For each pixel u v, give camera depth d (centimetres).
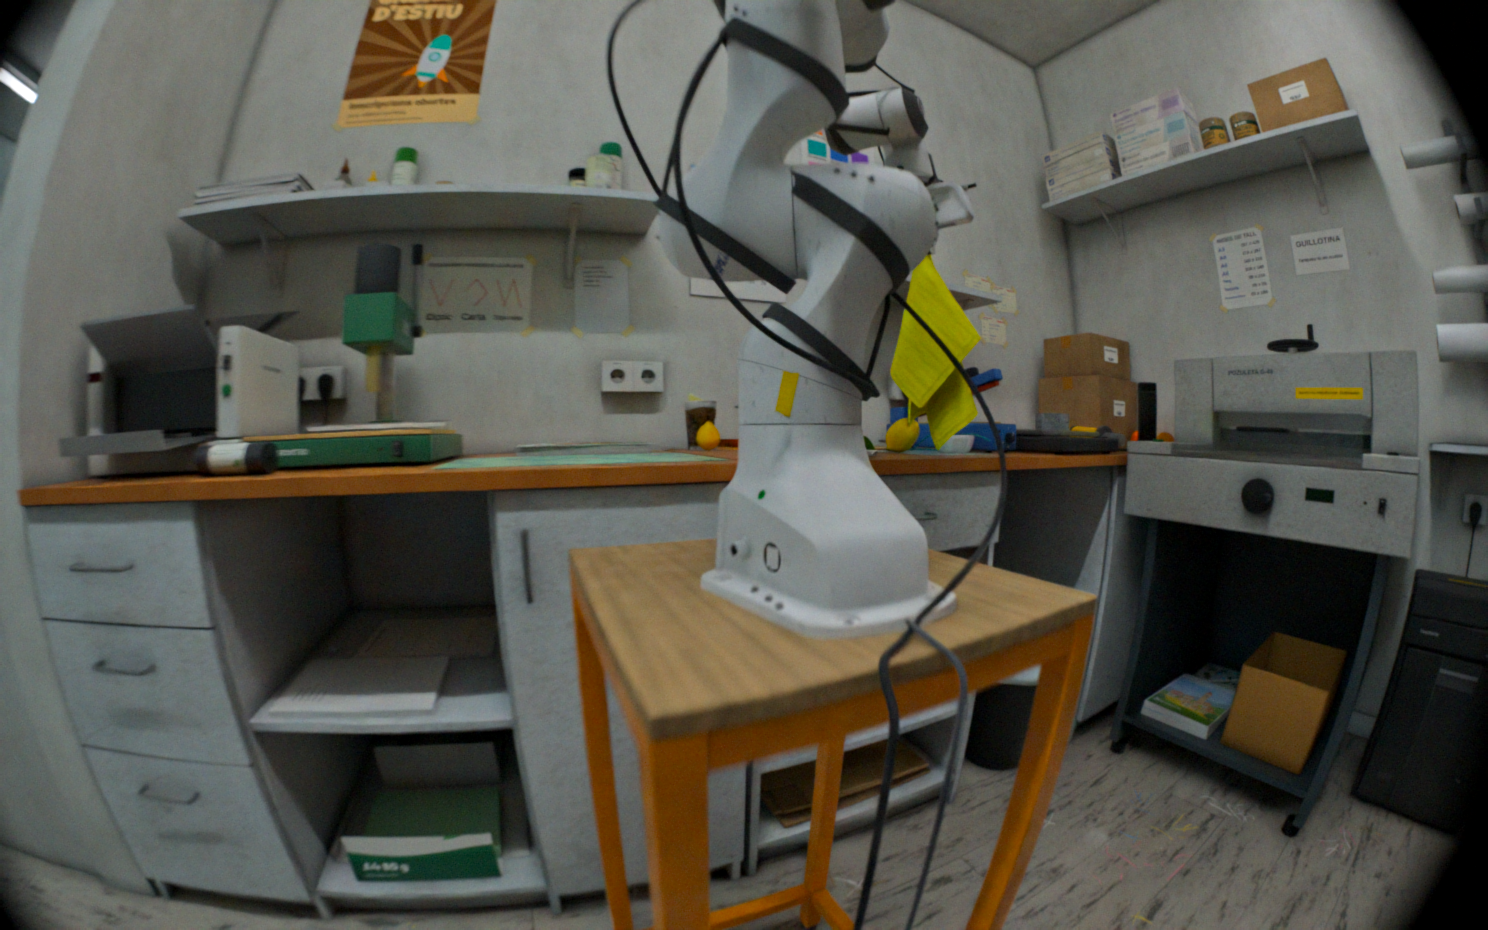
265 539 76.3
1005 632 32.1
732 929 78.2
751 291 149.9
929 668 29.6
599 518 75.7
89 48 33.5
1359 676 54.6
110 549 49.0
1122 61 144.9
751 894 87.7
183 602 54.5
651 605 39.9
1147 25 126.4
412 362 122.0
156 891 50.0
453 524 126.9
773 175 40.0
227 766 57.0
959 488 98.0
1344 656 73.5
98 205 52.3
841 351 40.5
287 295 108.1
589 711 58.5
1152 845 78.0
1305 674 86.6
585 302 135.4
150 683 51.9
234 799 57.1
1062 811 99.1
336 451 75.5
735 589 41.0
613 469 74.6
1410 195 55.5
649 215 124.6
